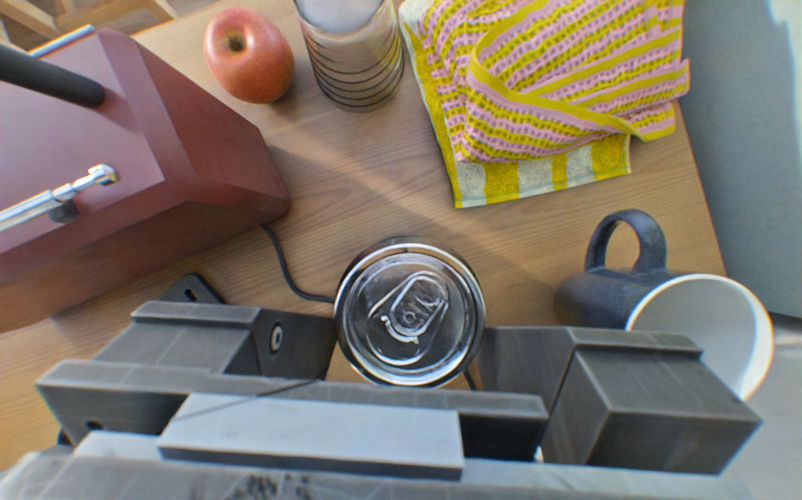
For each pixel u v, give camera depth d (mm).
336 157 298
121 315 311
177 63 293
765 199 292
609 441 59
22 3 859
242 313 71
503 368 113
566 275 303
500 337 118
